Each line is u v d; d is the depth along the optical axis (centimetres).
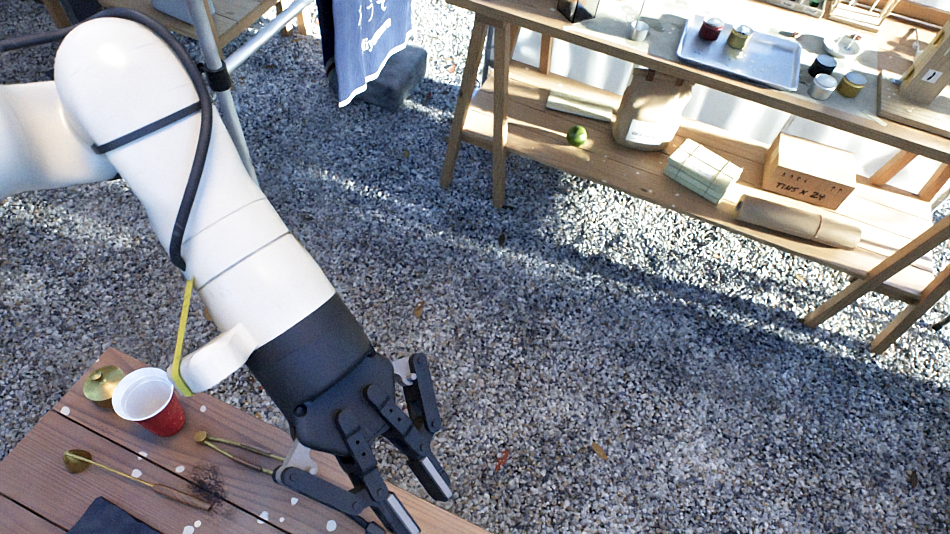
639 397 186.9
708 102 227.3
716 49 156.3
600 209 229.6
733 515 166.2
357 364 37.8
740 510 167.2
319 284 37.6
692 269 216.4
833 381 194.1
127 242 204.4
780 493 172.8
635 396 186.0
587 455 173.3
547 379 186.4
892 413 188.6
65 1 220.2
